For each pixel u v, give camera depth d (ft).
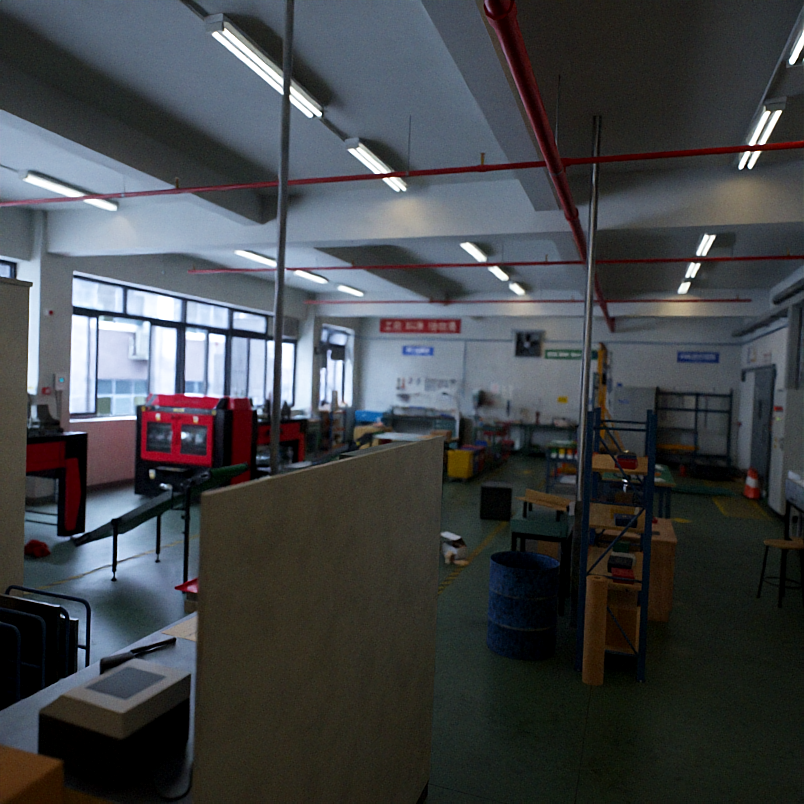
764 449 36.921
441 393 55.405
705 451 48.700
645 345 50.021
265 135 17.047
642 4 10.597
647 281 37.622
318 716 5.479
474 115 15.251
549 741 10.394
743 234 25.632
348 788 6.175
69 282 27.500
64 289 27.277
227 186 17.070
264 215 22.885
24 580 17.184
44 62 13.438
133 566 18.781
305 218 22.341
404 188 20.487
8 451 12.002
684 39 11.601
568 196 14.763
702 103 14.144
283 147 4.693
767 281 36.056
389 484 6.848
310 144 17.578
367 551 6.350
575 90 13.762
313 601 5.289
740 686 12.613
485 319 54.215
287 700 4.951
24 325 12.194
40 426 20.211
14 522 12.188
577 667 13.047
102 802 4.160
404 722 7.714
